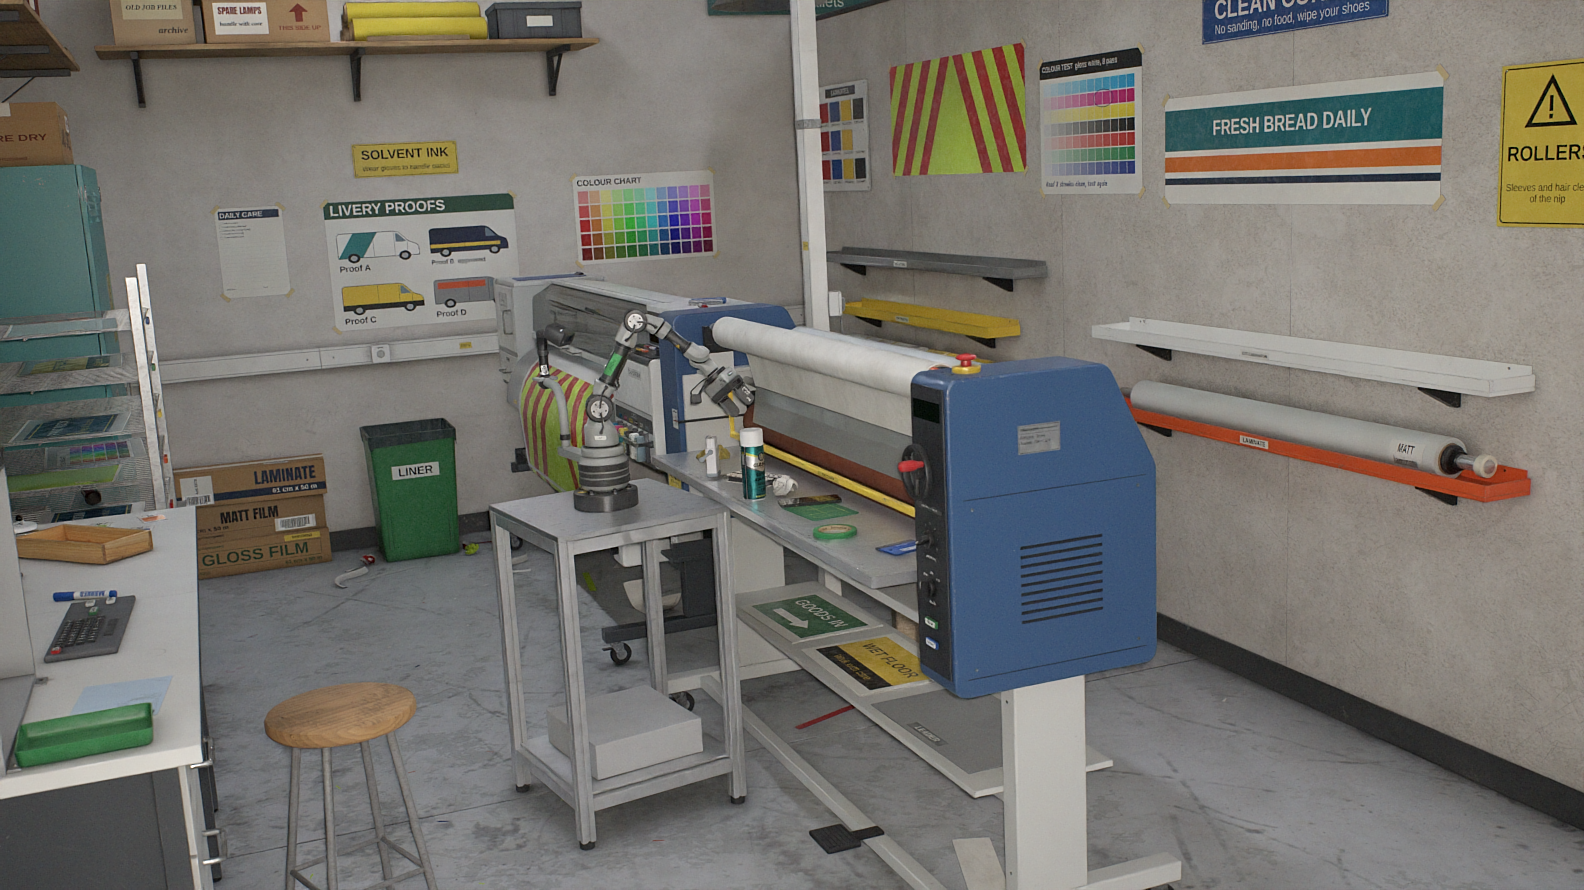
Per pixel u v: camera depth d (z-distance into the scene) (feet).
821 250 16.048
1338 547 14.487
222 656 18.664
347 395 23.550
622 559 16.918
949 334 21.539
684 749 13.416
